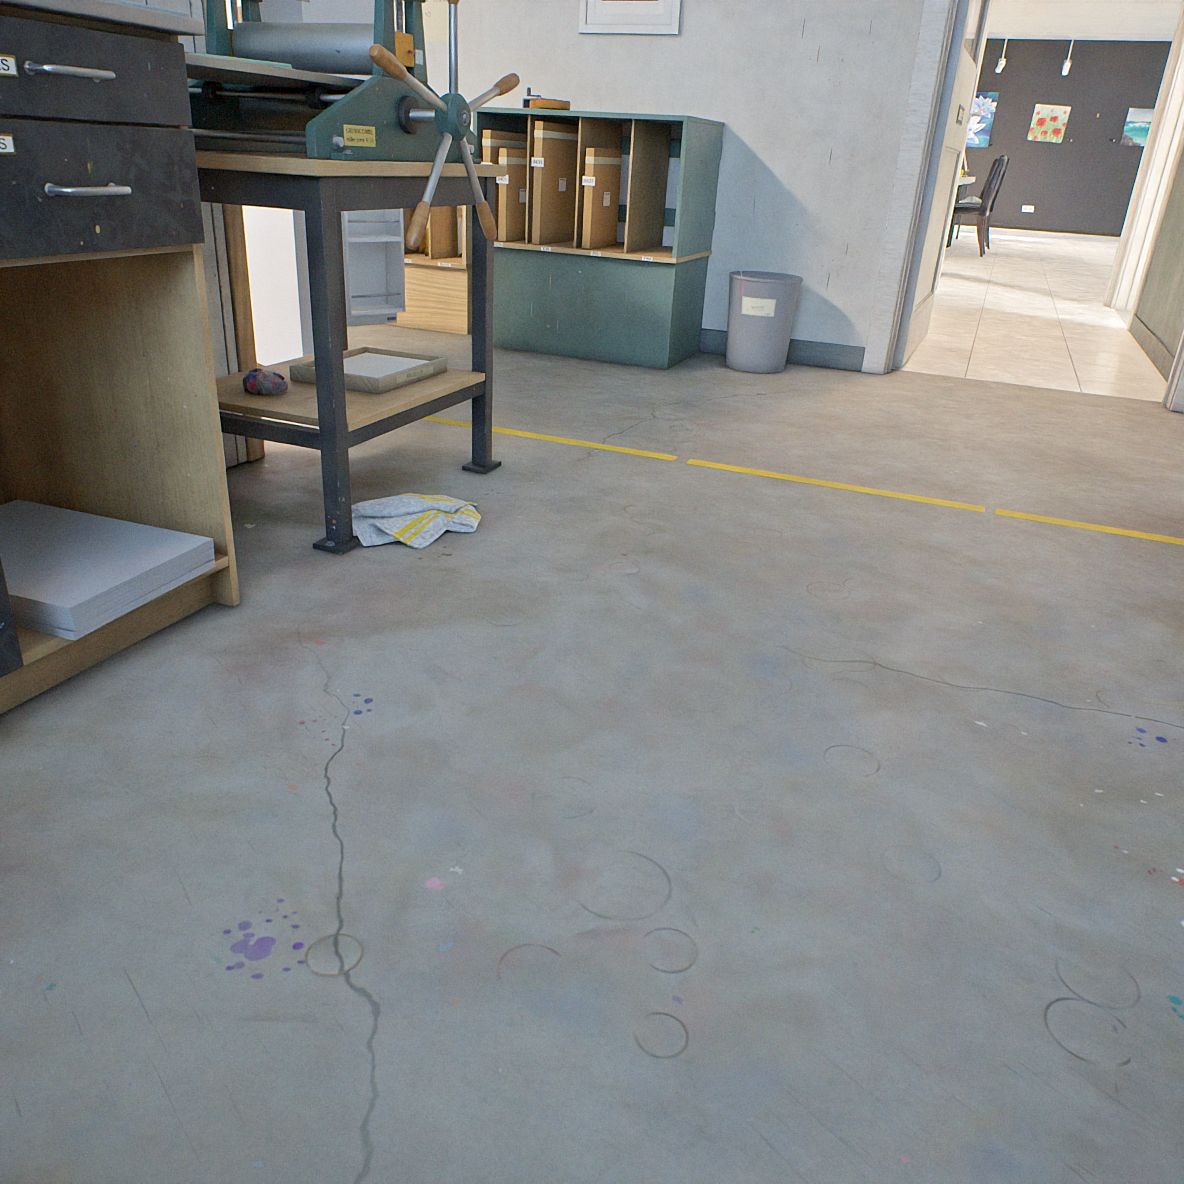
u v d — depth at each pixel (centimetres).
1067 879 115.5
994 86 1508.8
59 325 160.7
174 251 141.8
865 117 363.8
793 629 173.7
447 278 420.6
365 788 124.4
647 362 382.0
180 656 153.0
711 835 119.5
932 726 145.8
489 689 148.8
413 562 192.3
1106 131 1476.5
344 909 104.7
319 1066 86.8
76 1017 90.2
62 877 106.8
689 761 133.9
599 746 136.1
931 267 448.9
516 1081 86.5
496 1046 89.8
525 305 392.4
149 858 110.4
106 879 106.9
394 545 199.8
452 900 106.8
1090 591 197.2
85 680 144.9
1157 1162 82.6
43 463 174.5
